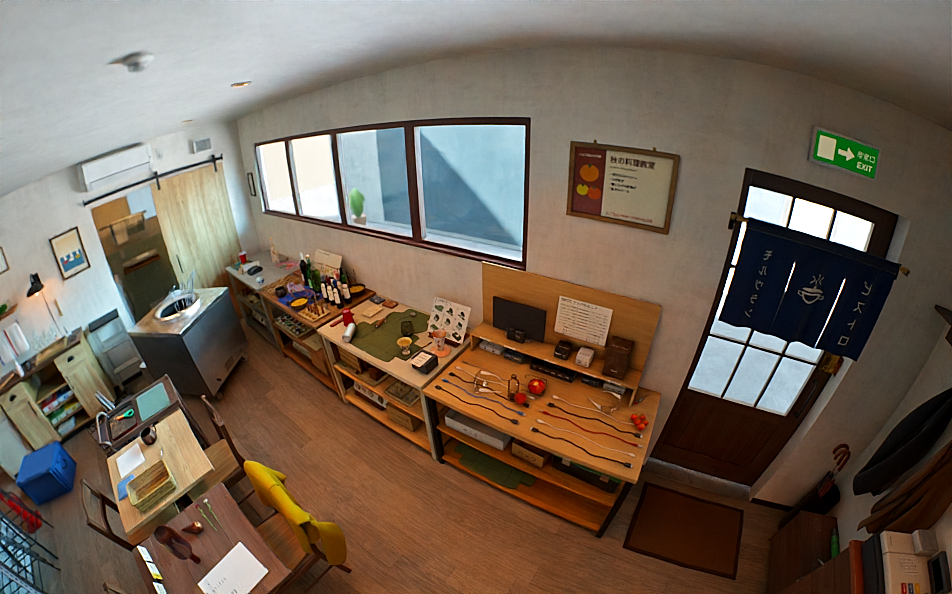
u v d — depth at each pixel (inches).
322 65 55.48
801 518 46.80
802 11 15.50
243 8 20.18
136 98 33.51
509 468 82.74
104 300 87.83
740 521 62.76
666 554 60.02
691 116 46.45
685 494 73.76
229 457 64.34
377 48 48.96
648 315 63.97
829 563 27.60
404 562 62.41
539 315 75.28
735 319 52.73
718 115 43.89
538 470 68.54
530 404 70.13
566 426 64.43
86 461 60.97
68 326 72.89
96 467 61.03
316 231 117.94
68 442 63.53
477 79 63.19
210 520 40.95
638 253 61.91
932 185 24.08
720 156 46.61
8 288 45.69
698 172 49.84
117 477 40.97
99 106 27.29
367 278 111.41
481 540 68.38
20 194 45.20
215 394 100.52
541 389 71.45
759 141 41.80
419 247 91.46
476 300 89.13
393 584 57.26
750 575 49.36
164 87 35.06
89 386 74.66
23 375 47.32
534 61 55.86
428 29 40.44
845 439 47.27
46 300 62.70
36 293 53.60
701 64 41.55
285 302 104.90
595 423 64.64
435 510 75.48
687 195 52.53
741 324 52.70
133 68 19.66
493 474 81.16
